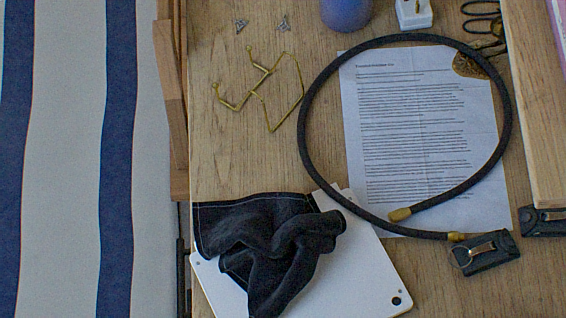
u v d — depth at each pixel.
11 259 2.489
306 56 1.827
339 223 1.642
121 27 2.753
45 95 2.674
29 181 2.574
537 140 1.222
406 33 1.831
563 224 1.673
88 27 2.758
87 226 2.521
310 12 1.865
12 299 2.448
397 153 1.746
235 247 1.657
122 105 2.656
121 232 2.511
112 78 2.690
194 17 1.864
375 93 1.794
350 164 1.739
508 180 1.722
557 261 1.662
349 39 1.840
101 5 2.785
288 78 1.809
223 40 1.843
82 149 2.608
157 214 2.528
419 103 1.785
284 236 1.603
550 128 1.228
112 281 2.460
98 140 2.617
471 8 1.863
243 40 1.843
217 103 1.791
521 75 1.259
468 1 1.870
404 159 1.741
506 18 1.295
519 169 1.730
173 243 2.496
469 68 1.807
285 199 1.659
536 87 1.252
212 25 1.857
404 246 1.677
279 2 1.875
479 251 1.649
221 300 1.626
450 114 1.775
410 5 1.830
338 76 1.809
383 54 1.826
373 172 1.732
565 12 1.212
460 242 1.662
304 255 1.594
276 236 1.618
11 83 2.690
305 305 1.620
